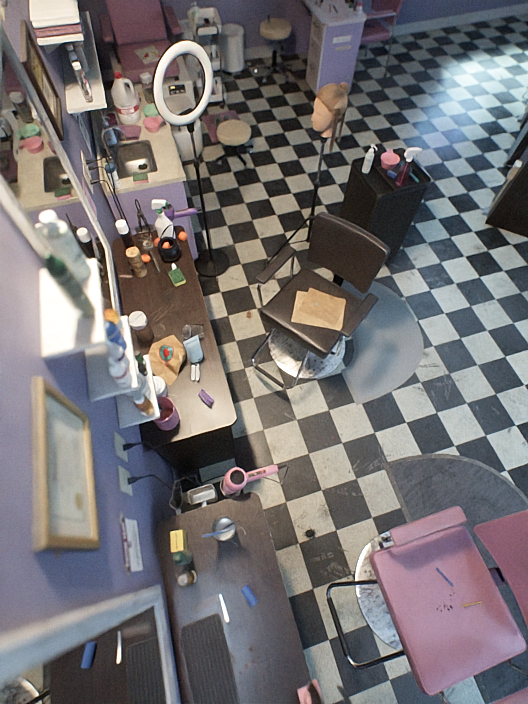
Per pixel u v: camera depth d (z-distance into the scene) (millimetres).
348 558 2191
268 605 1405
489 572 1676
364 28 4333
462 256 3294
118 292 2093
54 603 688
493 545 1617
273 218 3511
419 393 2682
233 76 4704
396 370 2757
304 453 2482
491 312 3013
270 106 4390
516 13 5451
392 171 2538
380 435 2538
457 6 5145
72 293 857
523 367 2780
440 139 4092
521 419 2590
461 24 5343
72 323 943
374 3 4407
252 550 1492
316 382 2724
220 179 3774
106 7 4104
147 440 1702
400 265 3244
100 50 4397
